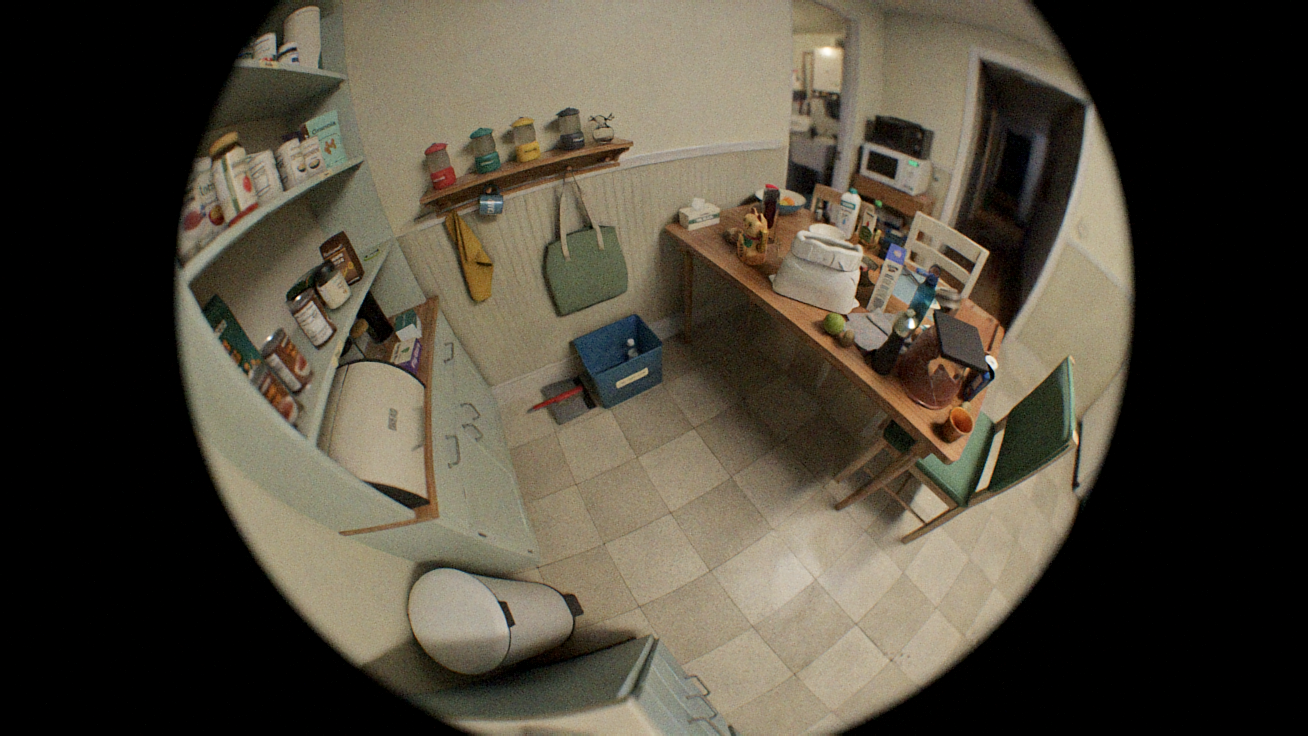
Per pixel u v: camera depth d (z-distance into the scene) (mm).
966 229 3066
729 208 1595
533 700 159
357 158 590
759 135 1424
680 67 1051
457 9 562
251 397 135
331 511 269
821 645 481
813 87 2784
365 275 617
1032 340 1089
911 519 794
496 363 1386
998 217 3663
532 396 1567
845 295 820
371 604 232
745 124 1350
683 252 1440
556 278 1246
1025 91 1069
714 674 471
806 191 3714
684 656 551
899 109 1654
